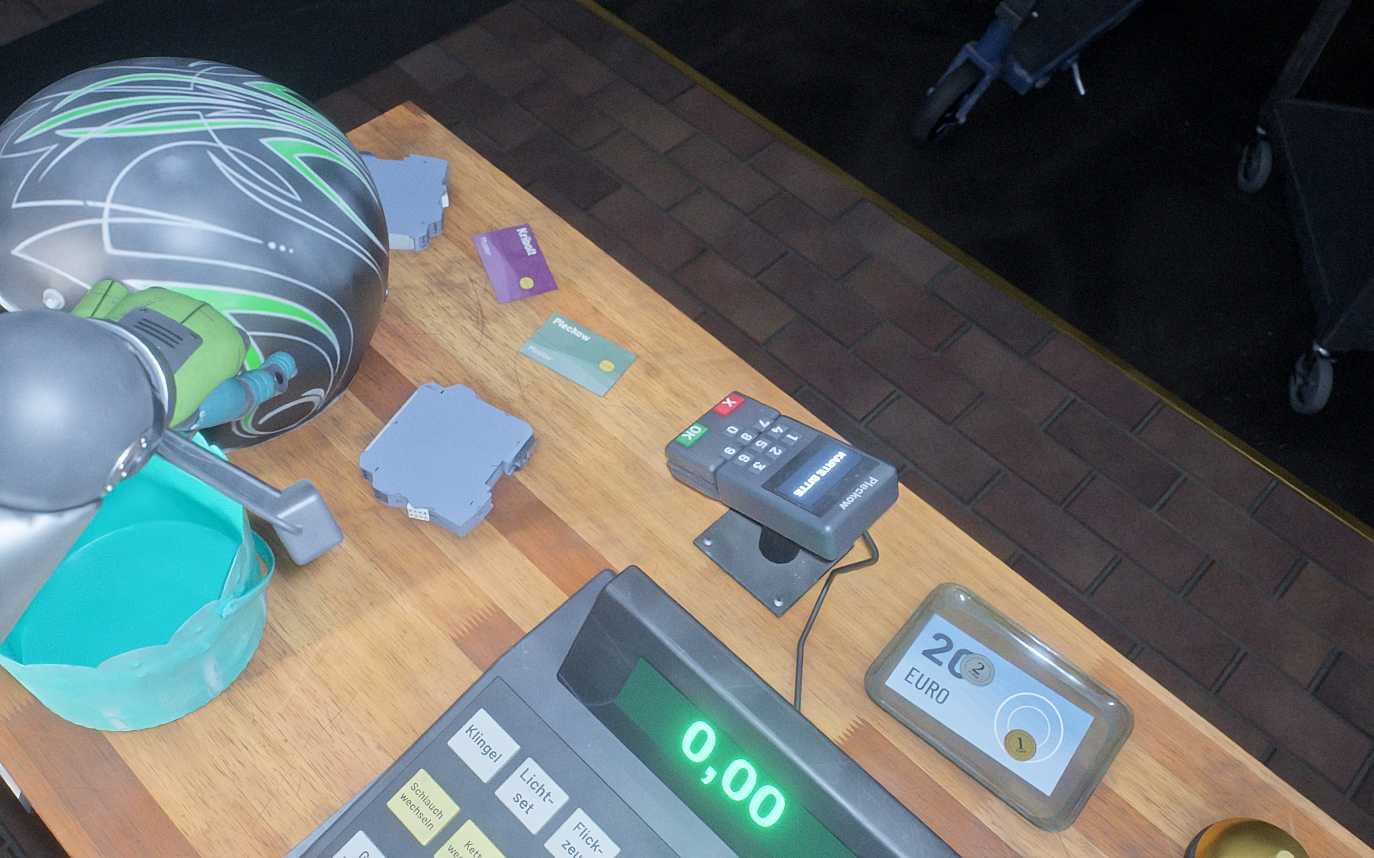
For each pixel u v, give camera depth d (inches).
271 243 31.21
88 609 33.34
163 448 18.83
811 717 33.47
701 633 28.15
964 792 32.57
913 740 33.33
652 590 28.70
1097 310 95.36
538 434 38.28
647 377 40.00
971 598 36.12
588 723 29.37
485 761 28.88
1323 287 87.92
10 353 16.03
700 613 35.07
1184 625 79.27
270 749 31.64
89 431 16.38
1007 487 84.61
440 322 40.62
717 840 27.97
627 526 36.58
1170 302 96.56
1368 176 95.87
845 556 36.61
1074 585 80.44
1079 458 86.94
